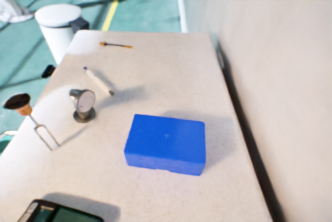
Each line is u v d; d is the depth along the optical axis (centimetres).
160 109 45.8
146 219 30.7
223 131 41.7
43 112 45.2
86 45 64.3
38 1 237.6
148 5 234.9
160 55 60.8
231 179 34.9
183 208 31.7
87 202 32.4
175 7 231.1
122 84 51.7
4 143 93.7
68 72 54.9
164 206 31.9
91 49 62.7
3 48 170.6
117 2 240.0
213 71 55.4
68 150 38.7
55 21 112.8
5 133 43.6
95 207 31.9
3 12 210.5
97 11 223.0
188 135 34.8
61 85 51.3
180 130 35.6
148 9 227.4
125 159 37.3
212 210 31.6
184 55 60.7
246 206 32.0
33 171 35.9
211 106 46.5
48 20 113.1
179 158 31.9
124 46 63.1
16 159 37.5
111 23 204.2
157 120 37.1
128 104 46.9
